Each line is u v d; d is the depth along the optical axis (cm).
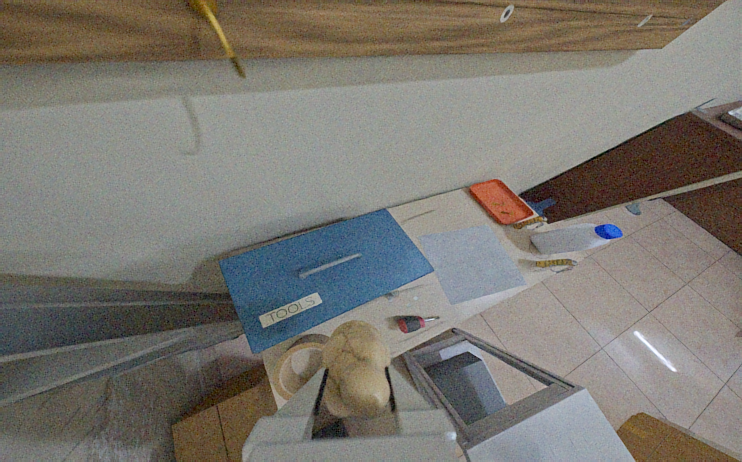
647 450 83.3
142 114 12.1
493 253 45.0
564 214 106.4
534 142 41.5
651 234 157.8
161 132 13.4
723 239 163.4
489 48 14.6
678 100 48.8
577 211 100.4
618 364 107.2
